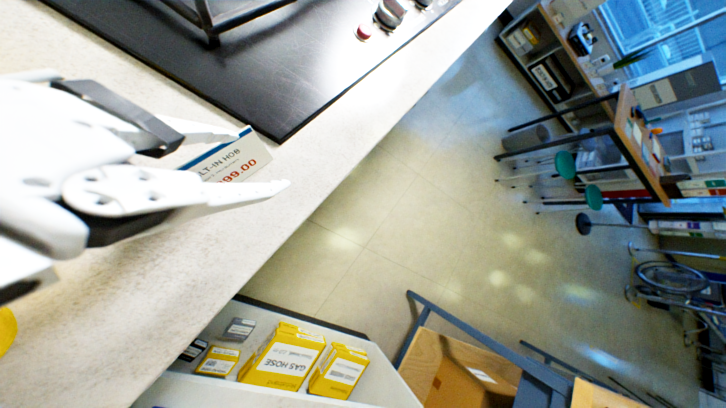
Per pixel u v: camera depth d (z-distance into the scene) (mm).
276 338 721
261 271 896
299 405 480
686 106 2196
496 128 1902
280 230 186
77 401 122
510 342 1585
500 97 2010
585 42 1875
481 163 1725
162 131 84
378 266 1157
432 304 1027
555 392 560
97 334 129
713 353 4267
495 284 1597
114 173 55
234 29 183
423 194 1384
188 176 72
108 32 145
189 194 69
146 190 58
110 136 61
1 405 111
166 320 144
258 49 191
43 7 138
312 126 213
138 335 137
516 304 1683
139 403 368
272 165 190
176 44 162
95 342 129
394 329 1150
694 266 3886
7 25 130
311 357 763
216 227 164
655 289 2938
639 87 1982
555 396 555
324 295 1003
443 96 1617
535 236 1958
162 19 160
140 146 87
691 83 1799
